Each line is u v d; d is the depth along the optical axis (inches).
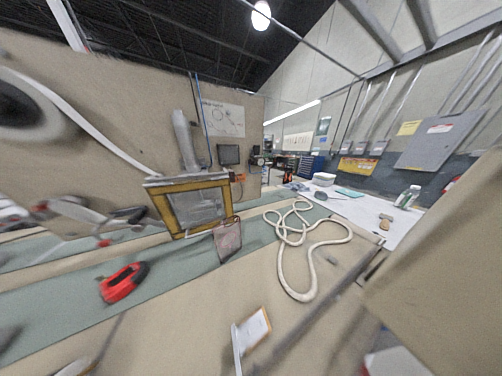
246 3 46.23
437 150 70.66
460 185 5.92
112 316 7.34
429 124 71.64
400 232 18.37
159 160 11.69
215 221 12.94
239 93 12.46
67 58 7.25
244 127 14.26
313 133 155.05
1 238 13.51
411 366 21.90
